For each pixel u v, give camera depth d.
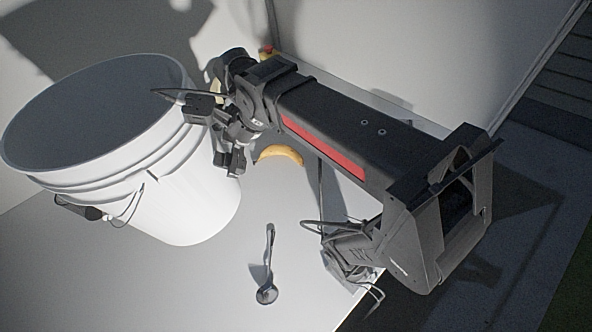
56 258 0.650
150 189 0.403
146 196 0.427
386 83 0.808
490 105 0.615
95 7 0.654
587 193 1.483
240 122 0.392
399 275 0.214
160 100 0.589
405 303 1.266
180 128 0.403
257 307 0.524
